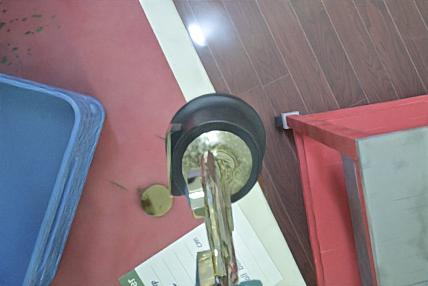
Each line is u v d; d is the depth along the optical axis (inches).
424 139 22.03
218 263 5.99
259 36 49.96
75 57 19.37
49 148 18.68
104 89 19.47
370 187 21.42
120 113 19.50
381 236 21.34
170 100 19.88
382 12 52.48
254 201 20.15
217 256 6.04
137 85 19.70
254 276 19.90
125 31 19.78
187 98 20.00
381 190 21.50
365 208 22.11
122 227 19.19
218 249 6.09
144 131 19.61
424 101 44.09
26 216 18.36
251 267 19.91
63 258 18.73
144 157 19.53
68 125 18.86
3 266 18.09
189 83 20.06
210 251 6.04
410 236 21.57
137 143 19.53
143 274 19.17
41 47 19.18
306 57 50.65
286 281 20.13
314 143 41.37
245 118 12.02
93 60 19.48
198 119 11.08
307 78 50.49
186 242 19.54
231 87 49.07
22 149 18.51
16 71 18.91
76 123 14.95
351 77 51.32
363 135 22.78
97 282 18.88
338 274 40.87
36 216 18.42
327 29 51.27
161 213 19.30
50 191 18.57
